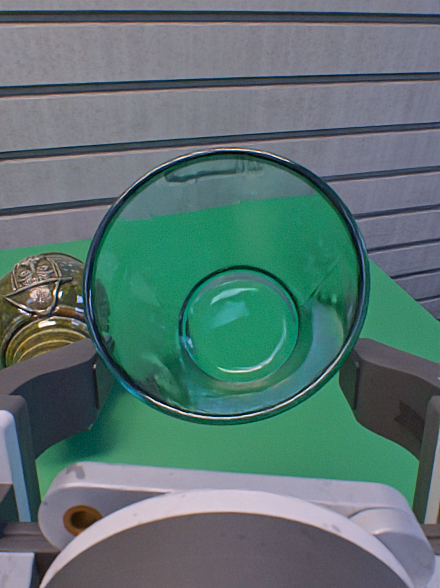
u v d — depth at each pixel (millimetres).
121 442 347
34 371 127
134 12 522
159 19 538
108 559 50
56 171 594
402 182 781
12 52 504
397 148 737
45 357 138
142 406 376
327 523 54
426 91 692
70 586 50
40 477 321
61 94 548
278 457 341
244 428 361
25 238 634
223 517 52
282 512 54
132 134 597
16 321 313
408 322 475
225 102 609
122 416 367
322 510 56
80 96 552
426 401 119
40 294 313
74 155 594
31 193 601
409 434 126
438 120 729
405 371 124
